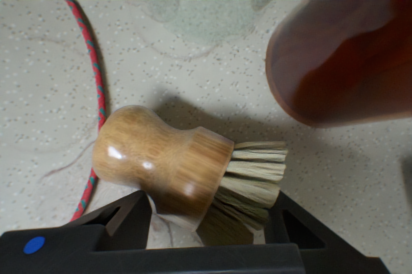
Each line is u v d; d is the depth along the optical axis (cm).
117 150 11.5
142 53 16.2
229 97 17.1
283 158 11.2
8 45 14.9
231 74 17.2
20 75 14.9
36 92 15.0
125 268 7.0
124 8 16.1
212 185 11.0
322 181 18.0
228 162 11.5
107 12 15.9
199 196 11.1
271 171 10.6
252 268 6.7
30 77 15.0
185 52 16.7
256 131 17.3
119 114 12.2
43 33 15.2
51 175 15.0
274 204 11.2
